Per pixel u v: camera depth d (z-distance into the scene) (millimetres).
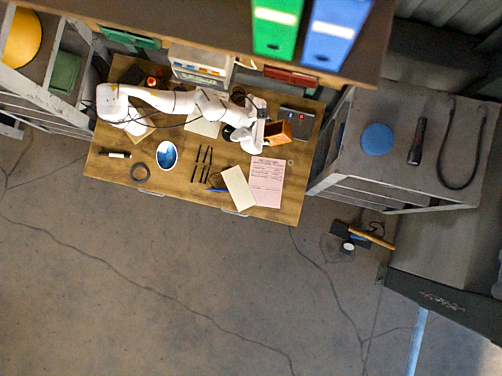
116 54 2391
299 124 2369
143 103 2381
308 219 3136
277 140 2028
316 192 2821
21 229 3135
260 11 828
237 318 3110
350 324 3108
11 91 1879
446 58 2004
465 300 1916
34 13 1870
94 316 3112
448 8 1835
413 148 1813
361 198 2661
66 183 3147
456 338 3103
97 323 3110
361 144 1831
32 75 1881
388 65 2150
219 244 3130
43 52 1885
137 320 3110
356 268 3123
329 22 807
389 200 2660
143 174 2367
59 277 3122
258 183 2363
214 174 2366
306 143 2372
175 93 1719
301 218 3136
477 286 1965
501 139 1990
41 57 1884
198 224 3135
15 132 3061
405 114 1853
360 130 1851
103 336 3106
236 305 3114
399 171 1844
